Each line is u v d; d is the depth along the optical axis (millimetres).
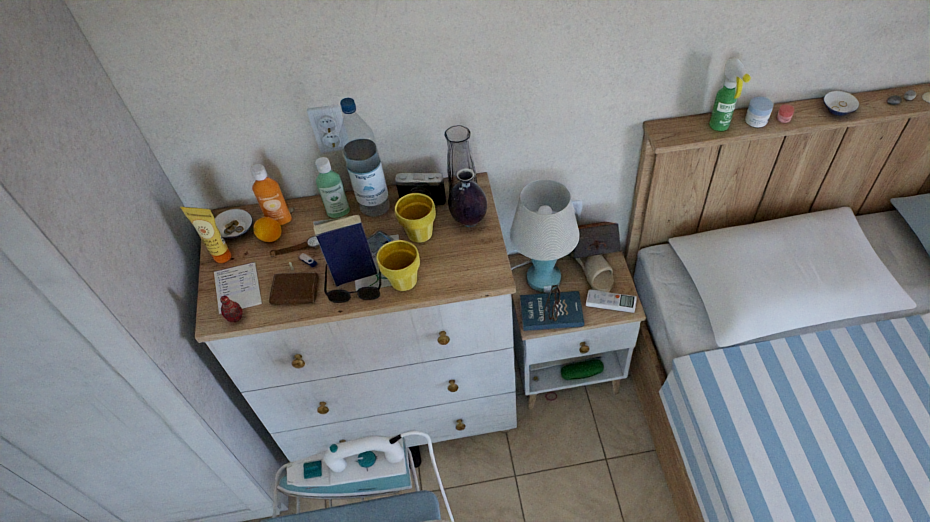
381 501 1385
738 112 1913
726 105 1800
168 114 1613
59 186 1227
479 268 1748
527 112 1803
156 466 1833
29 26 1221
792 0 1682
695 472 1979
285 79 1597
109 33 1438
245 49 1521
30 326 1313
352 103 1584
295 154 1772
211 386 1801
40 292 1247
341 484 1367
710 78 1826
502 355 1968
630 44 1696
